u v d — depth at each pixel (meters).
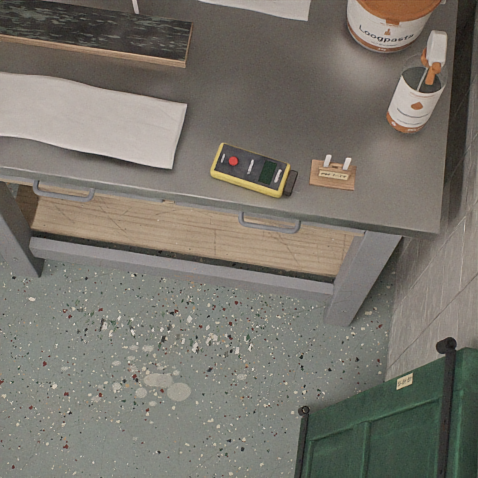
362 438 1.831
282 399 2.371
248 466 2.312
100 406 2.358
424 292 2.027
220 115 1.673
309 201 1.616
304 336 2.430
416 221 1.606
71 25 1.708
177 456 2.318
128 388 2.375
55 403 2.359
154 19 1.715
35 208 2.310
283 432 2.342
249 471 2.307
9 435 2.329
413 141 1.660
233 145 1.652
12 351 2.405
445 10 1.758
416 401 1.586
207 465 2.311
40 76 1.665
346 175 1.601
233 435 2.338
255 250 2.280
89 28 1.706
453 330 1.687
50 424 2.341
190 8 1.751
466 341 1.573
